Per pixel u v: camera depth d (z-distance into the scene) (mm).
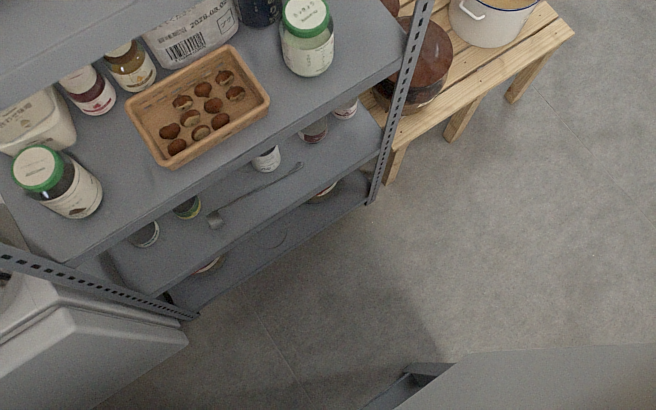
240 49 952
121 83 893
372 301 1764
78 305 1015
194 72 901
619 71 2003
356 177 1781
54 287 936
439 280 1783
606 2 2089
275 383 1692
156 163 891
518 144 1921
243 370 1704
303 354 1717
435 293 1771
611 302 1761
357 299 1766
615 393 400
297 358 1714
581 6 2084
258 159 1251
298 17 817
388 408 1460
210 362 1711
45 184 722
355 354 1717
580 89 1982
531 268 1794
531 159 1904
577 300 1763
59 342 925
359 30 962
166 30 837
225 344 1727
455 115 1756
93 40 490
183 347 1670
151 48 877
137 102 879
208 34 902
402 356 1715
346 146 1356
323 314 1753
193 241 1287
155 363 1618
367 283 1781
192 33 874
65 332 916
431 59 1320
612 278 1784
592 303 1760
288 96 926
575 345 1723
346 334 1734
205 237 1290
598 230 1830
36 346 907
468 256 1806
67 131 860
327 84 932
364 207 1855
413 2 1622
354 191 1767
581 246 1815
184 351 1721
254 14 921
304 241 1754
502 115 1953
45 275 834
